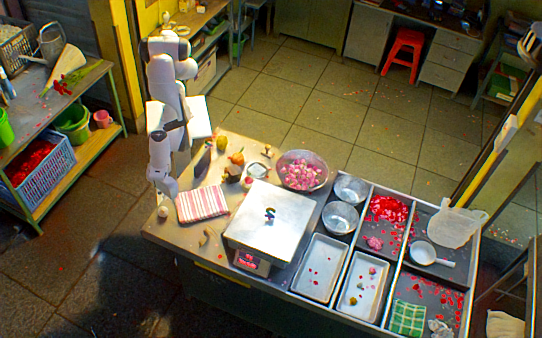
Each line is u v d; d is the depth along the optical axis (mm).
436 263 1852
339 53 4277
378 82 4059
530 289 1801
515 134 1948
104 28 2641
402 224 1989
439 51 3636
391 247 1901
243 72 4021
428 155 3427
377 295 1725
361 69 4182
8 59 2563
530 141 1931
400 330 1628
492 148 2211
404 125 3656
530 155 1987
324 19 4024
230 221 1814
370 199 2081
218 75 3848
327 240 1877
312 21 4100
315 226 1930
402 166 3325
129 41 2797
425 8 3649
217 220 1882
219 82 3898
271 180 2052
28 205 2563
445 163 3378
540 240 1912
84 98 3640
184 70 1945
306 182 2028
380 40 3826
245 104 3708
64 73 2592
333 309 1689
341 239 1918
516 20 3434
